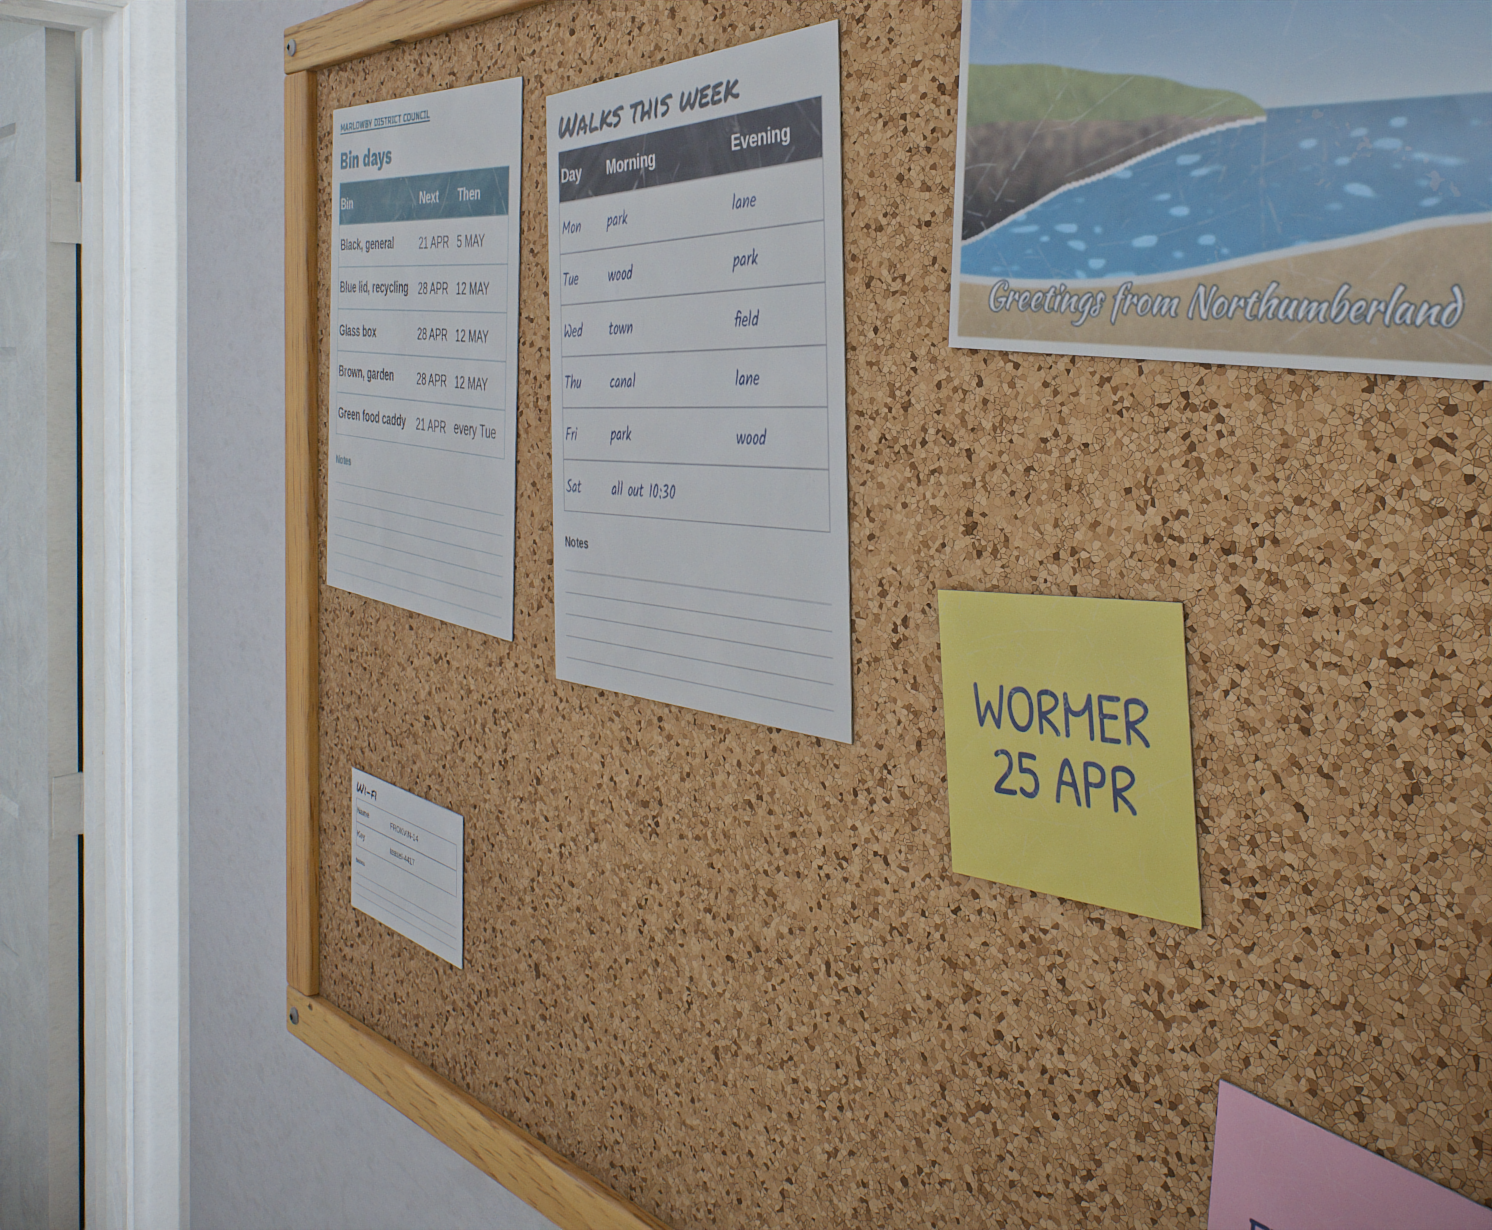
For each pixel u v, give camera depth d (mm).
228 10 752
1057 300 375
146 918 1774
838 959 433
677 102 482
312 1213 692
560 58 530
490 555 563
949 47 401
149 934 1775
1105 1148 367
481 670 569
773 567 450
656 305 490
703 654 474
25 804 1894
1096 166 366
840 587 430
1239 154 338
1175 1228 353
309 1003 661
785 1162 449
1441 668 307
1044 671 378
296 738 668
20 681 1906
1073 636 372
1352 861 321
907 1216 414
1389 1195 314
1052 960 378
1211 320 344
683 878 483
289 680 673
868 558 423
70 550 1851
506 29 555
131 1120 1767
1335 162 322
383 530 621
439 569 589
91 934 1802
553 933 536
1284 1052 333
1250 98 336
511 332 552
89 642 1803
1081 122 369
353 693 642
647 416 494
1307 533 328
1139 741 358
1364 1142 319
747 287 458
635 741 501
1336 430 323
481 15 558
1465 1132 304
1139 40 357
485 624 565
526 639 547
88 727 1807
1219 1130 343
